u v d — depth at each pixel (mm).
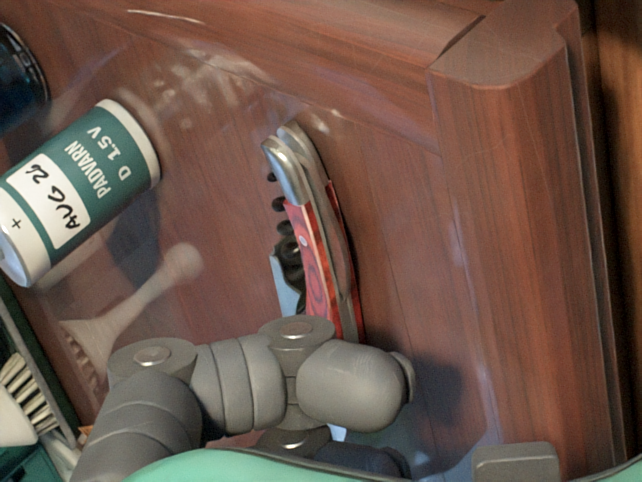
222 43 313
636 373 420
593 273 285
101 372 617
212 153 357
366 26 271
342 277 321
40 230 365
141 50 353
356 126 286
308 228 308
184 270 434
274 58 297
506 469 185
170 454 233
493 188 258
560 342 284
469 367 312
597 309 292
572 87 263
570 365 290
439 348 319
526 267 269
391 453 274
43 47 413
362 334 346
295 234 316
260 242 368
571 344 287
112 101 389
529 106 244
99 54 379
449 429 342
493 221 265
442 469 362
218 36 312
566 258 272
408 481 185
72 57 398
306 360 269
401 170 282
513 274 271
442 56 253
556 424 300
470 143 254
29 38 419
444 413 339
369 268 323
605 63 344
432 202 280
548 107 248
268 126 320
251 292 397
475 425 329
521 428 310
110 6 352
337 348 268
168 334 492
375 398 259
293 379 271
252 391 267
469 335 302
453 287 295
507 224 262
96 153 377
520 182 254
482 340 299
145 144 385
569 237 270
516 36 252
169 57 342
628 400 436
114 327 549
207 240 400
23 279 373
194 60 331
